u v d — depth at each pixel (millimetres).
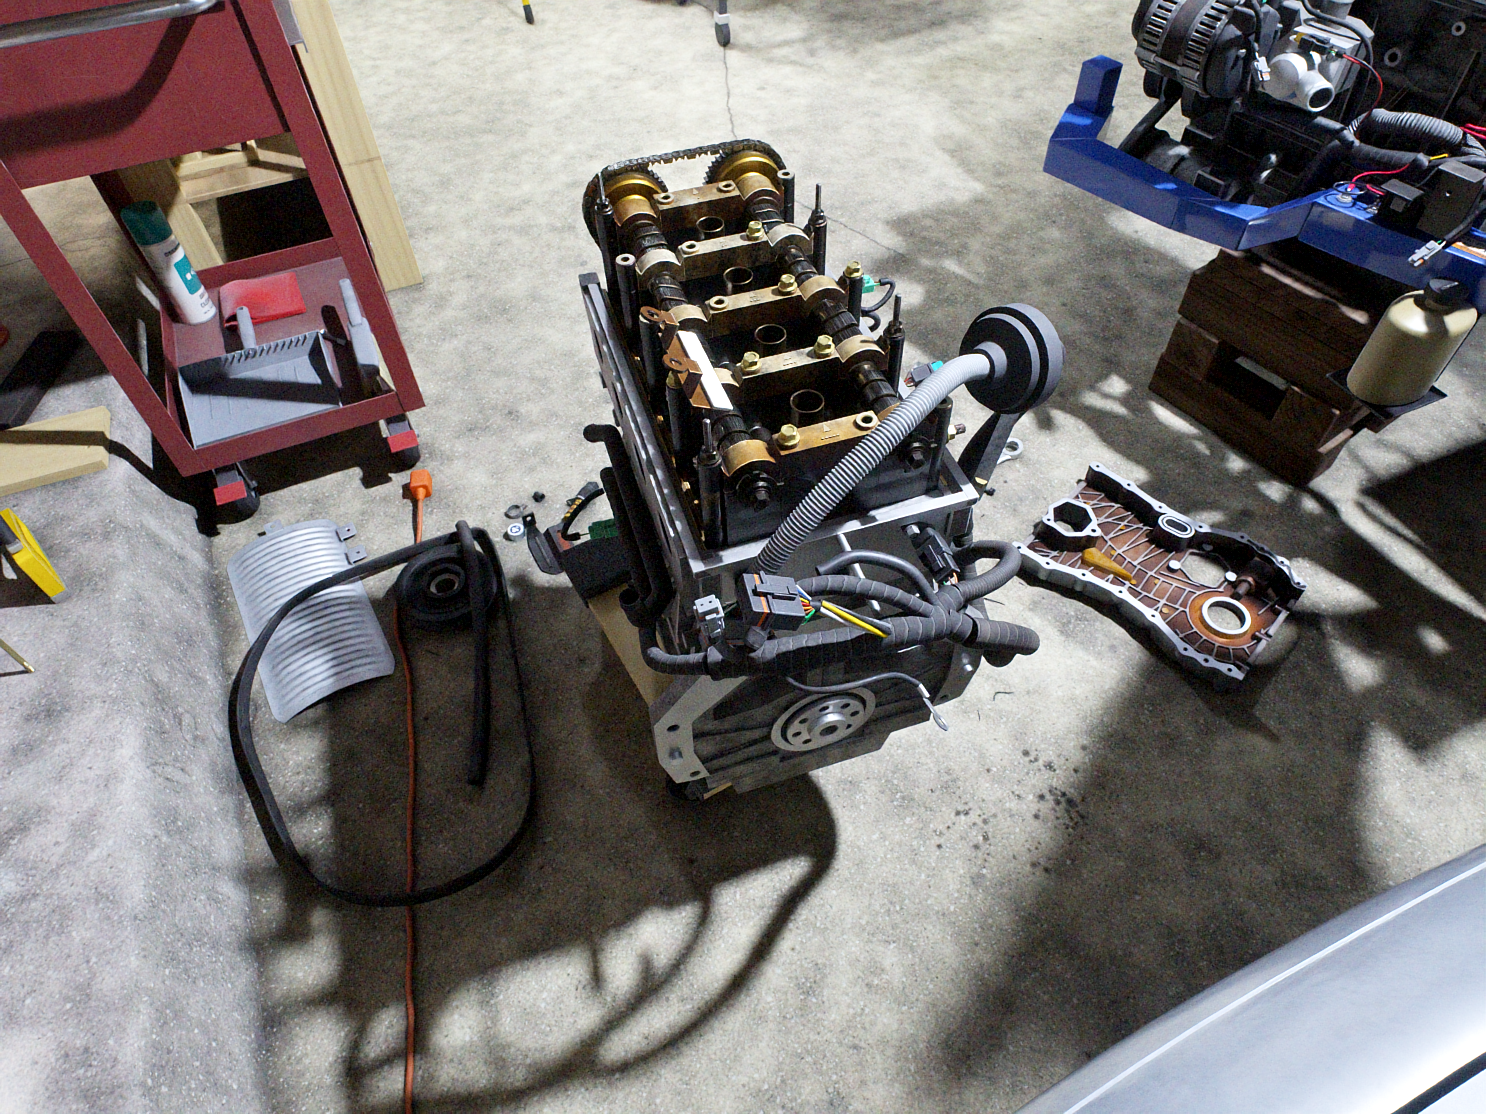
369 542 1654
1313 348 1535
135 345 1777
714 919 1230
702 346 849
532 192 2374
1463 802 1304
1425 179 1230
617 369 944
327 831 1319
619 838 1302
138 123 1197
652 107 2643
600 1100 1102
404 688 1463
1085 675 1448
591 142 2527
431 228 2282
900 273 2117
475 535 1642
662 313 782
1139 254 2140
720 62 2811
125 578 1378
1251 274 1562
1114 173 1506
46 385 1636
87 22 1037
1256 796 1317
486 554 1630
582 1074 1120
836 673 986
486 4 3126
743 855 1283
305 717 1435
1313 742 1367
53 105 1148
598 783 1355
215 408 1672
